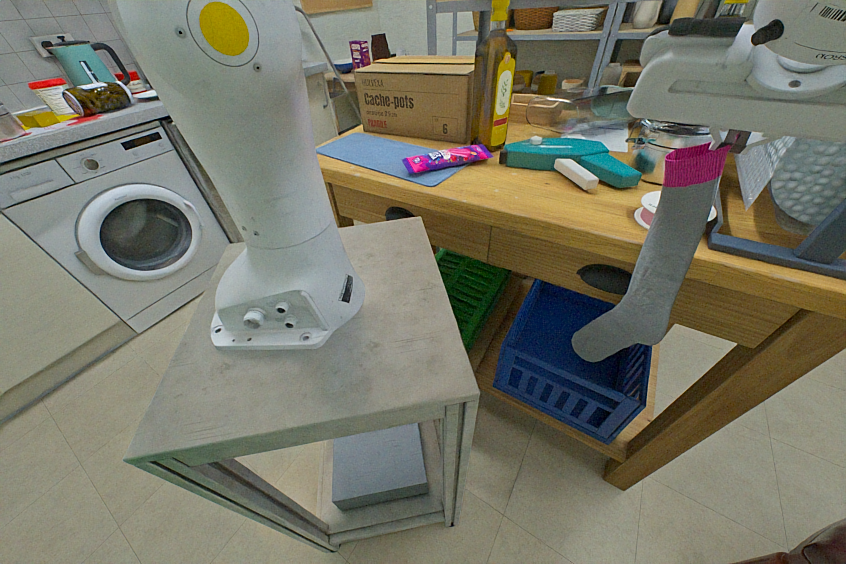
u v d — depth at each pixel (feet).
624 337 1.733
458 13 8.128
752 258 1.357
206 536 3.066
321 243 1.203
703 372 3.948
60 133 3.497
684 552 2.744
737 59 0.753
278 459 3.541
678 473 3.177
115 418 4.046
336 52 8.445
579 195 1.859
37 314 3.907
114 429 3.937
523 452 3.419
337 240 1.306
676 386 3.840
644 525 2.897
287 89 0.705
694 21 0.761
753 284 1.342
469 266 4.370
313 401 1.165
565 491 3.132
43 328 3.994
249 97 0.655
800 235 1.452
